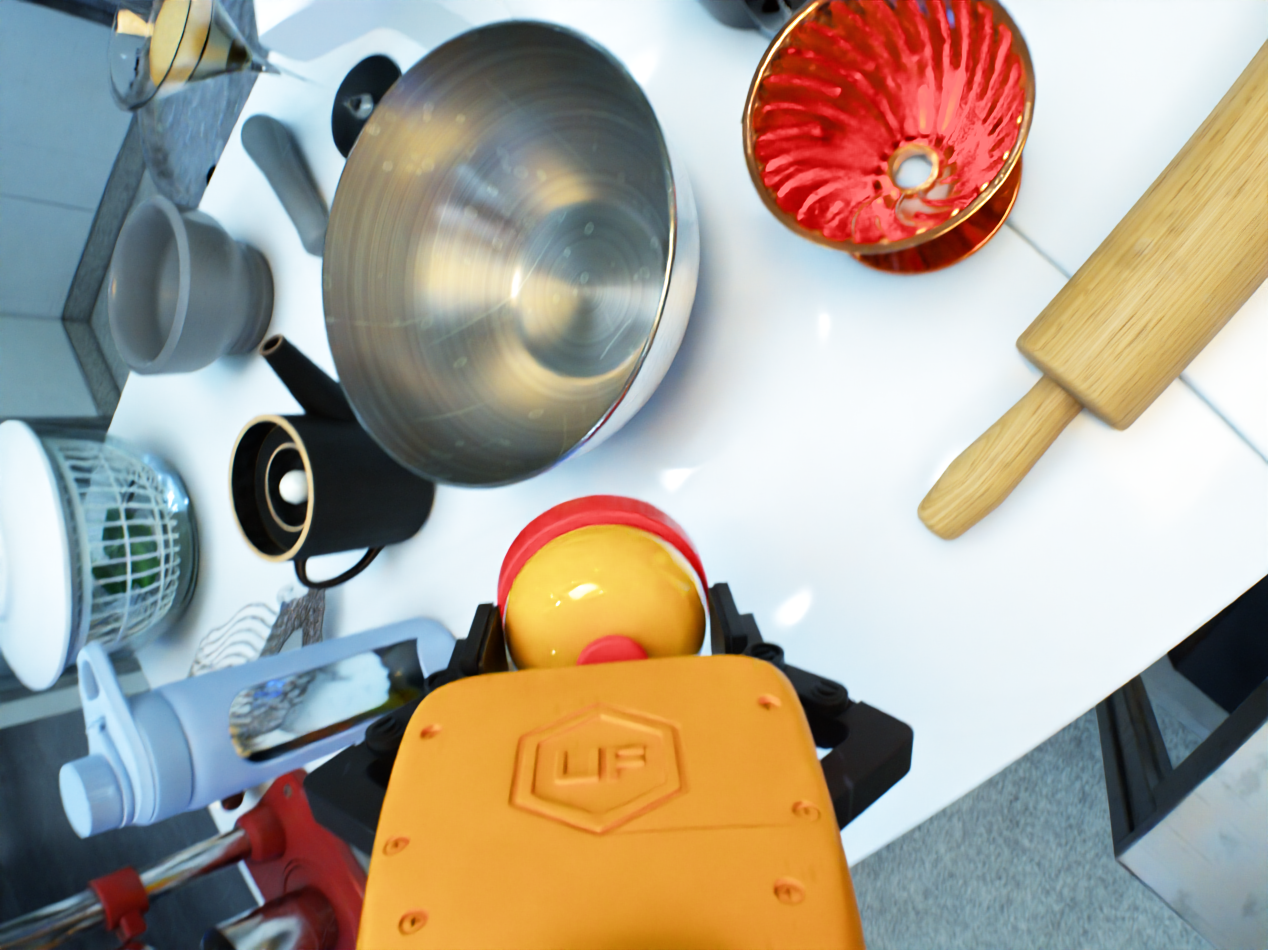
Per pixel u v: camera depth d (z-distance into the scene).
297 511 0.506
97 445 0.687
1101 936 1.038
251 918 0.570
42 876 1.414
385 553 0.570
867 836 0.385
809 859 0.130
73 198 2.306
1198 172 0.248
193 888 1.621
